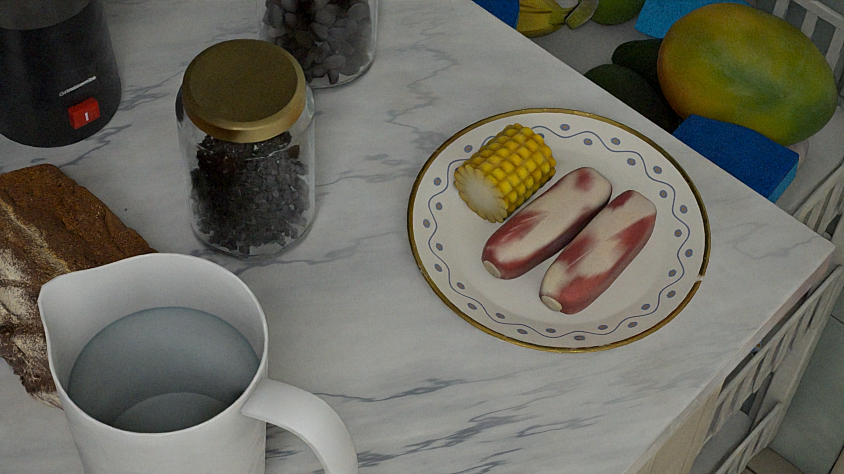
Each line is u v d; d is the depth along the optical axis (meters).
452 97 1.156
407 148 1.126
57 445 0.978
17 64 1.045
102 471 0.844
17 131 1.097
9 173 1.007
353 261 1.068
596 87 1.168
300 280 1.057
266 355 0.822
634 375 1.027
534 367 1.027
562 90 1.165
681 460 1.345
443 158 1.102
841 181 1.392
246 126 0.961
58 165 1.103
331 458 0.812
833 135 1.522
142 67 1.158
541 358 1.031
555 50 1.568
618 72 1.470
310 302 1.047
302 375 1.015
